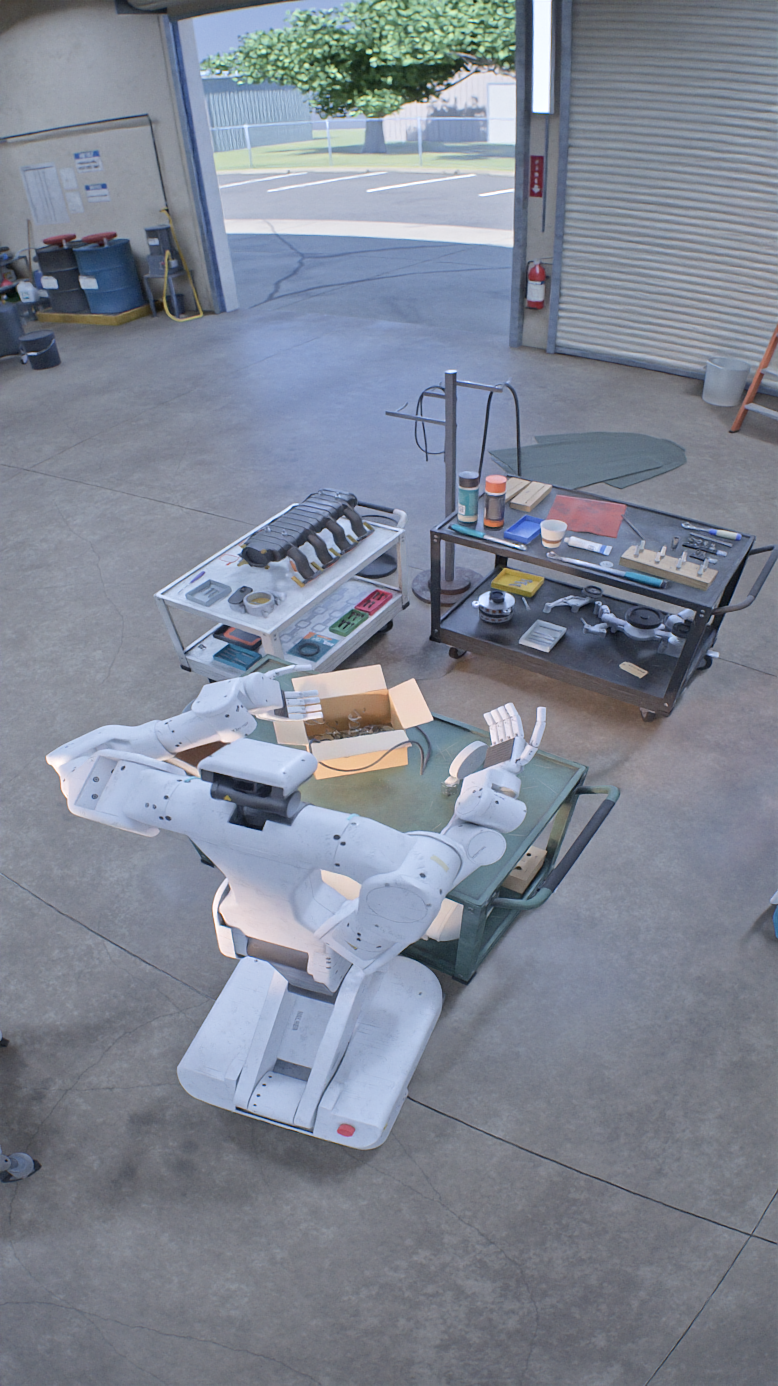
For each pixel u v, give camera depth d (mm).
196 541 4074
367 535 2908
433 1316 1547
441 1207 1783
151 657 3419
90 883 2592
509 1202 1783
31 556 4073
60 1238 1705
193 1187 1836
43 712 3201
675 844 2616
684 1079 2013
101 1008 2253
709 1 3091
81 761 1359
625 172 4448
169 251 6720
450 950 2130
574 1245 1676
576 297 5519
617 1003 2210
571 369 5731
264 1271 1653
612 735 2987
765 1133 1863
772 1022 2117
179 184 6191
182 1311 1559
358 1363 1449
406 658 3344
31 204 7117
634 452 4629
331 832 1069
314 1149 1922
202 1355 1462
